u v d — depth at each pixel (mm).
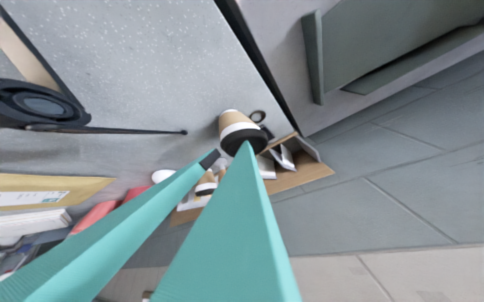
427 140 288
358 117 408
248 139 114
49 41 79
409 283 219
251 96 166
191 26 91
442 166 257
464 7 152
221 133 130
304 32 150
